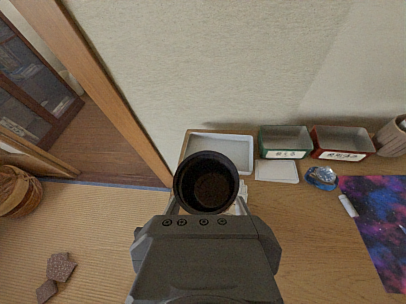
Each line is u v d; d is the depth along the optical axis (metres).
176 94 0.513
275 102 0.494
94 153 1.575
